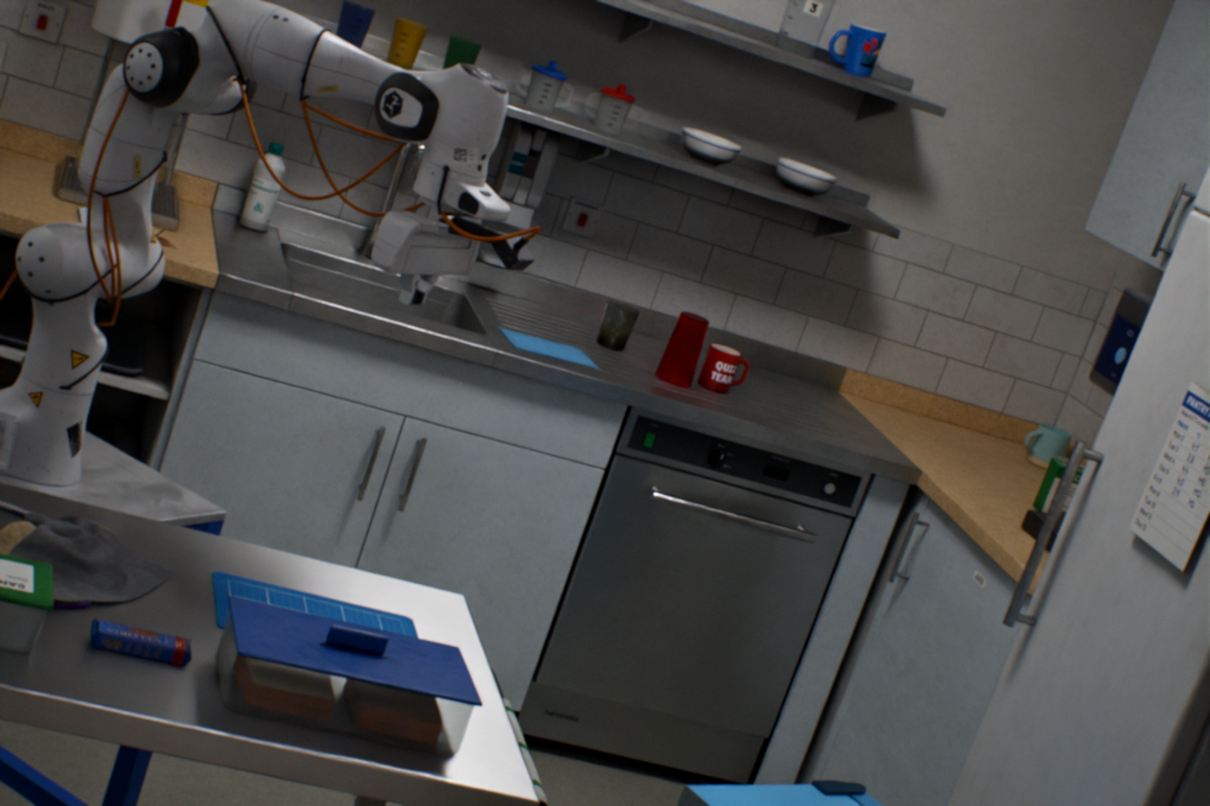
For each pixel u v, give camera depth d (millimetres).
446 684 2353
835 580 4749
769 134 5027
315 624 2392
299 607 2625
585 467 4539
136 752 3308
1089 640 3761
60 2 4595
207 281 4215
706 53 4935
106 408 4862
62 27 4612
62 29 4613
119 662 2299
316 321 4318
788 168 4866
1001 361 5332
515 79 4859
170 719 2207
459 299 4830
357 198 4863
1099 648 3723
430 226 2709
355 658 2336
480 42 4817
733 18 4911
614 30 4873
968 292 5255
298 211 4827
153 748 2208
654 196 5010
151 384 4342
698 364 4967
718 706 4791
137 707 2208
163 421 4336
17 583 2239
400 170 4781
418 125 2713
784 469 4639
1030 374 5360
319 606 2651
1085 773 3661
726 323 5148
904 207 5155
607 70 4898
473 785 2304
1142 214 4630
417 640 2451
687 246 5065
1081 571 3849
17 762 3467
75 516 2561
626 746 4802
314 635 2359
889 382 5268
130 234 3054
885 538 4743
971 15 5042
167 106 2905
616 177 4976
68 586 2427
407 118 2720
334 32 4730
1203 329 3673
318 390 4363
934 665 4426
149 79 2863
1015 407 5380
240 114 4749
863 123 5068
